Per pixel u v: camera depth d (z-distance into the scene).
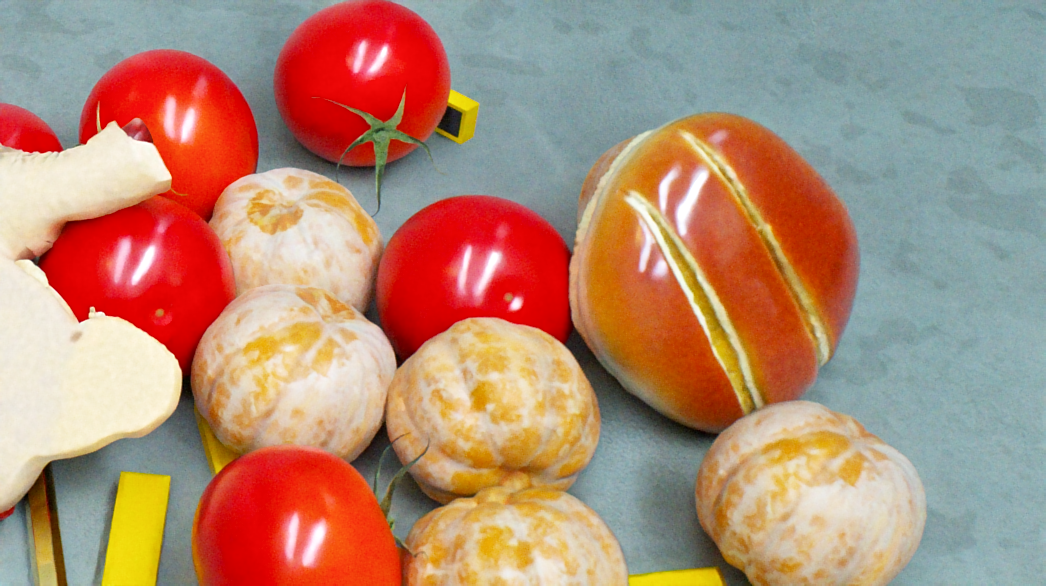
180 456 0.769
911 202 0.878
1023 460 0.761
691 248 0.735
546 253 0.764
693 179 0.740
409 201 0.883
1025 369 0.798
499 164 0.902
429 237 0.766
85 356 0.724
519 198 0.884
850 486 0.674
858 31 0.976
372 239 0.800
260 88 0.948
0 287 0.741
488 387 0.706
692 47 0.968
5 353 0.733
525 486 0.721
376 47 0.858
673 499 0.749
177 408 0.789
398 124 0.870
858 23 0.982
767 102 0.934
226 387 0.731
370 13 0.867
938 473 0.757
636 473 0.759
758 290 0.741
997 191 0.882
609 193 0.752
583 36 0.977
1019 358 0.803
